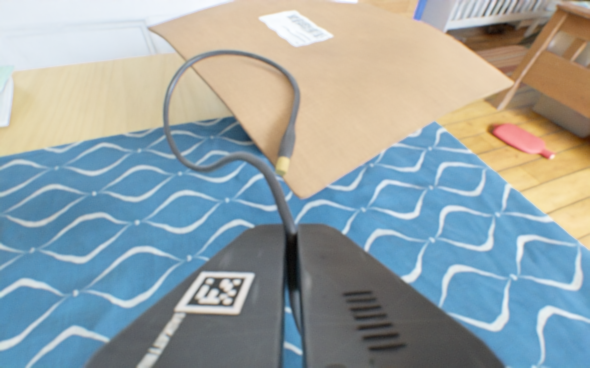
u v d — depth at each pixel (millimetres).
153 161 292
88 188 264
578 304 203
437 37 264
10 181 267
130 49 590
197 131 329
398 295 61
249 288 64
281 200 98
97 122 337
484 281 213
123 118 344
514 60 2343
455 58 240
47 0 480
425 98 188
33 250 219
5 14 476
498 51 2466
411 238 237
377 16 304
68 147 303
